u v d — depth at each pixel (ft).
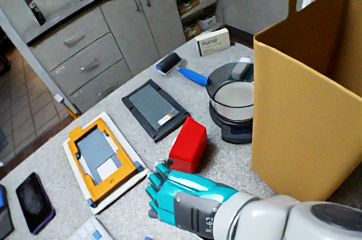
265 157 0.971
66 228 1.213
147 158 1.415
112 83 5.816
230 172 1.227
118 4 4.740
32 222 1.245
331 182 0.622
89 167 1.423
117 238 1.121
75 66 4.900
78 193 1.358
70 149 1.516
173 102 1.594
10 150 6.417
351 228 0.260
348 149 0.492
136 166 1.291
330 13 0.791
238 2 6.145
